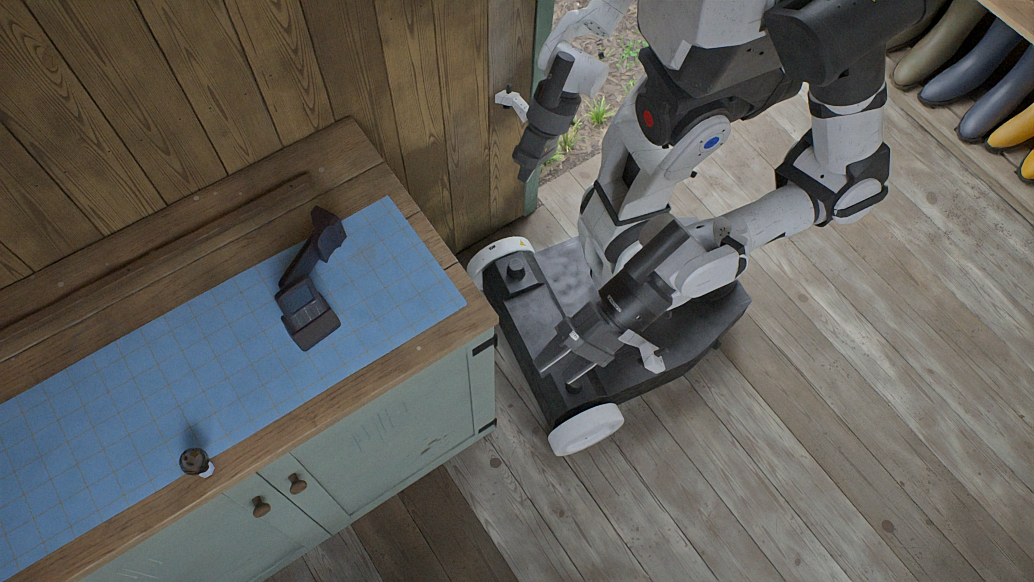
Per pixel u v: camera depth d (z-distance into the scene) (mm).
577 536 1978
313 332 1319
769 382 2166
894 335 2233
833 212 1105
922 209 2421
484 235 2335
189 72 1253
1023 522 2010
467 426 1855
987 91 2542
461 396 1643
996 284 2311
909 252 2353
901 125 2563
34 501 1215
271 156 1506
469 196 2098
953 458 2080
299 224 1440
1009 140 2370
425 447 1785
